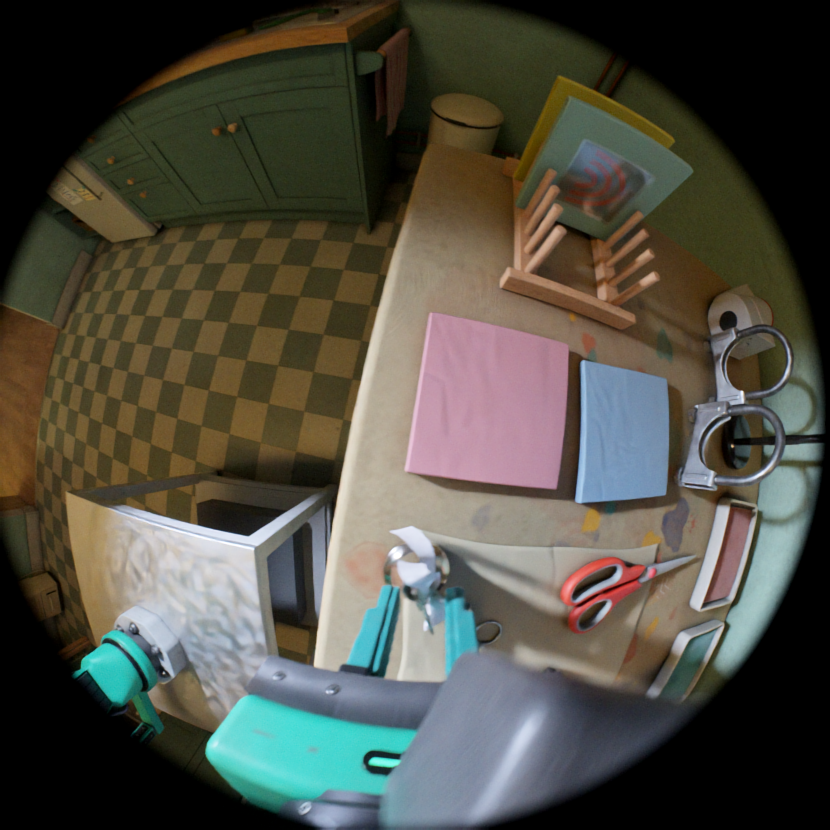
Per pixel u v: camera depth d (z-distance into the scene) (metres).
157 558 0.349
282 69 0.369
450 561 0.192
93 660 0.173
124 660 0.217
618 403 0.199
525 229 0.204
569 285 0.218
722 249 0.282
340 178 0.829
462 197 0.224
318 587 0.866
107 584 0.332
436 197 0.223
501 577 0.191
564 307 0.213
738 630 0.159
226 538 0.381
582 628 0.177
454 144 0.750
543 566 0.193
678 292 0.228
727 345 0.184
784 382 0.115
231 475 1.038
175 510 1.008
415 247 0.216
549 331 0.213
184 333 1.089
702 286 0.233
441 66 0.590
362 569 0.190
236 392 1.072
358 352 1.104
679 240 0.397
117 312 1.089
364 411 0.202
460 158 0.232
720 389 0.197
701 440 0.191
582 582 0.192
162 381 1.063
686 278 0.232
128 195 0.745
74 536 0.336
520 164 0.194
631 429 0.197
